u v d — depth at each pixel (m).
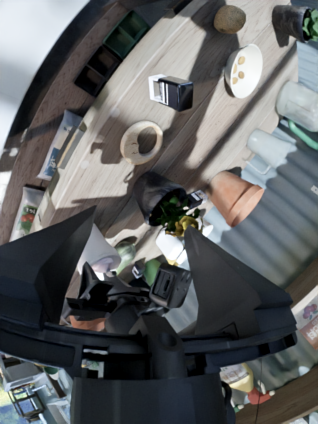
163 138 0.302
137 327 0.067
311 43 0.438
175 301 0.189
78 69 0.579
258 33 0.222
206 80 0.258
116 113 0.221
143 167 0.323
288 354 0.442
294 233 0.506
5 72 0.103
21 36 0.088
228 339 0.074
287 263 0.507
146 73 0.201
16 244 0.056
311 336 0.321
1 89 0.111
